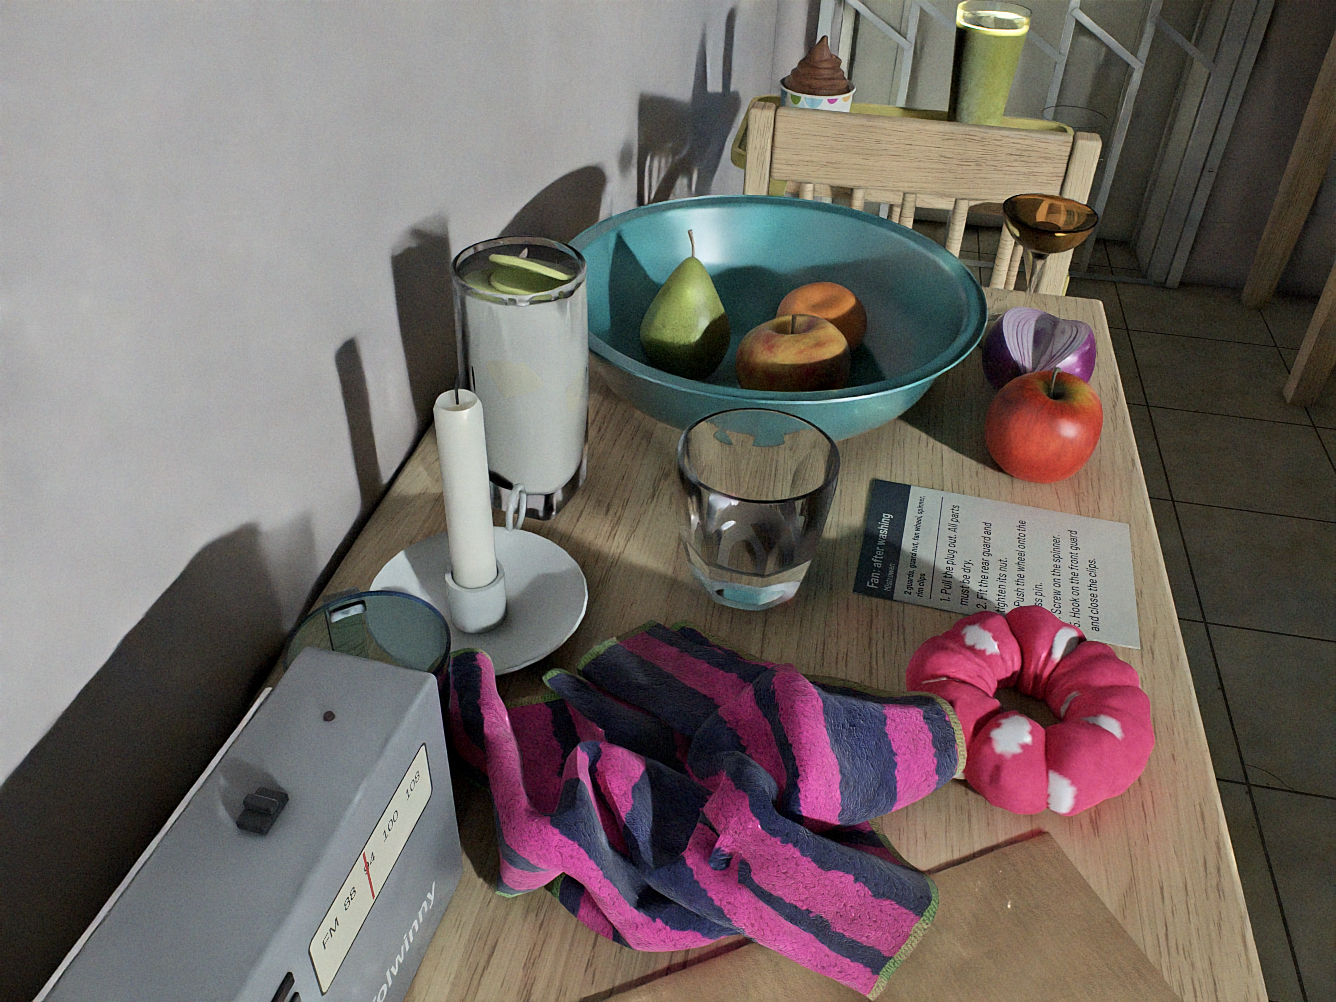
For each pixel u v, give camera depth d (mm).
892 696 508
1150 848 479
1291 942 1379
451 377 755
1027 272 1189
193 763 495
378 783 355
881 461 697
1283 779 1578
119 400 408
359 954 365
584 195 1045
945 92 2817
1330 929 1395
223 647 506
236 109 456
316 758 355
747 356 684
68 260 371
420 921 417
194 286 444
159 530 444
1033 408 650
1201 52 2583
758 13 2230
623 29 1106
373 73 575
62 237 367
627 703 524
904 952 419
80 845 422
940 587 605
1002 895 458
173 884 319
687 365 734
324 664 387
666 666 530
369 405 628
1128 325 2613
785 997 421
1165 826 489
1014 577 614
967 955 437
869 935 418
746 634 574
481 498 519
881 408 652
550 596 586
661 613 584
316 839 332
